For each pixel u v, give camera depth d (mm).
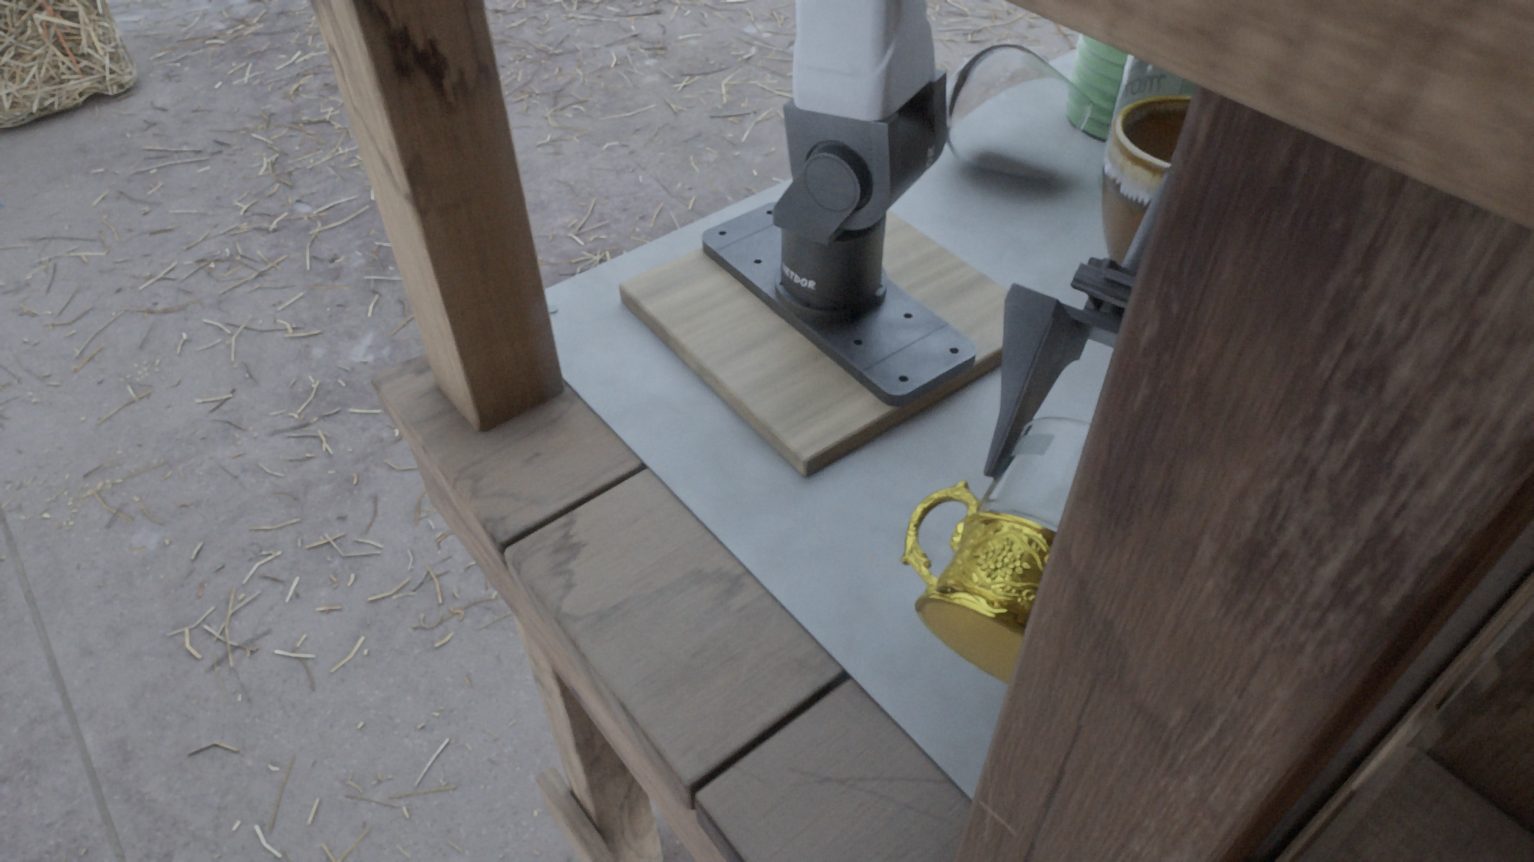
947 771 445
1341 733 180
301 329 1804
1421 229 120
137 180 2150
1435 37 90
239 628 1371
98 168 2184
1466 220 115
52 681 1318
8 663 1337
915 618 500
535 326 573
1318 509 150
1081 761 233
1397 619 148
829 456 566
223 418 1650
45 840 1173
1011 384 419
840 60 501
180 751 1248
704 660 487
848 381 597
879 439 584
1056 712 232
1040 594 220
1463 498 131
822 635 494
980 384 615
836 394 589
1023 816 269
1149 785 216
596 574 523
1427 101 93
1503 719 279
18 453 1601
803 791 441
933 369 588
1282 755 180
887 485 560
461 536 680
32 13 2196
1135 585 190
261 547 1464
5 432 1634
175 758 1242
